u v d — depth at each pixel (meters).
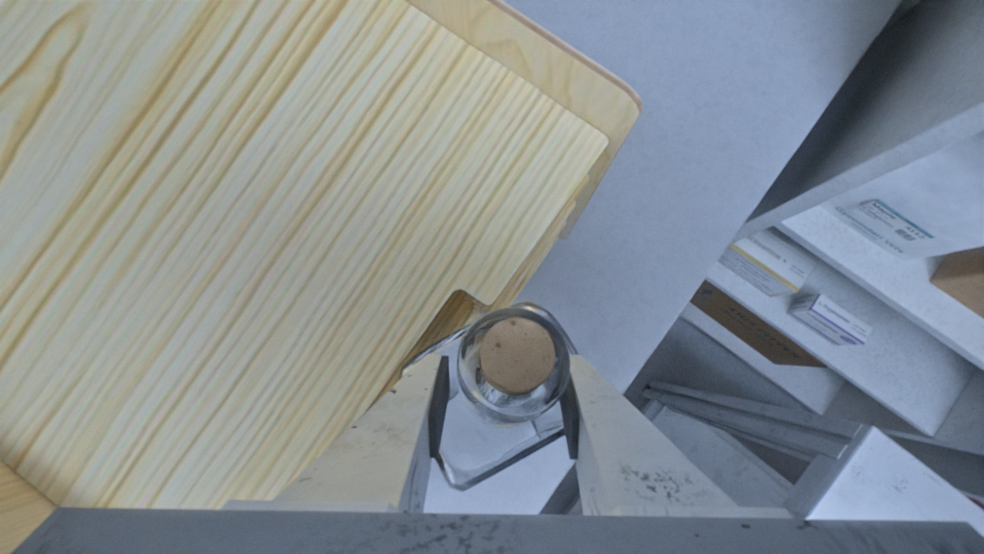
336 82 0.257
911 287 0.625
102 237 0.251
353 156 0.253
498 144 0.252
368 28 0.260
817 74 0.495
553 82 0.240
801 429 0.657
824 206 0.632
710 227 0.481
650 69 0.499
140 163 0.255
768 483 1.173
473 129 0.253
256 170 0.253
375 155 0.253
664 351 1.356
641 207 0.484
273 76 0.258
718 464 1.180
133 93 0.259
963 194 0.495
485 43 0.248
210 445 0.239
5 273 0.250
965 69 0.402
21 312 0.248
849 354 0.924
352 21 0.260
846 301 0.934
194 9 0.263
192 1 0.263
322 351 0.243
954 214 0.514
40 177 0.255
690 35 0.502
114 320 0.246
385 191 0.251
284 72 0.258
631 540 0.069
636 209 0.484
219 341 0.244
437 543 0.069
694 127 0.492
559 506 1.320
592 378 0.151
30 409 0.243
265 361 0.243
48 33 0.263
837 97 0.687
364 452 0.116
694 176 0.487
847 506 0.532
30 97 0.259
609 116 0.235
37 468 0.240
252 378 0.242
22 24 0.264
